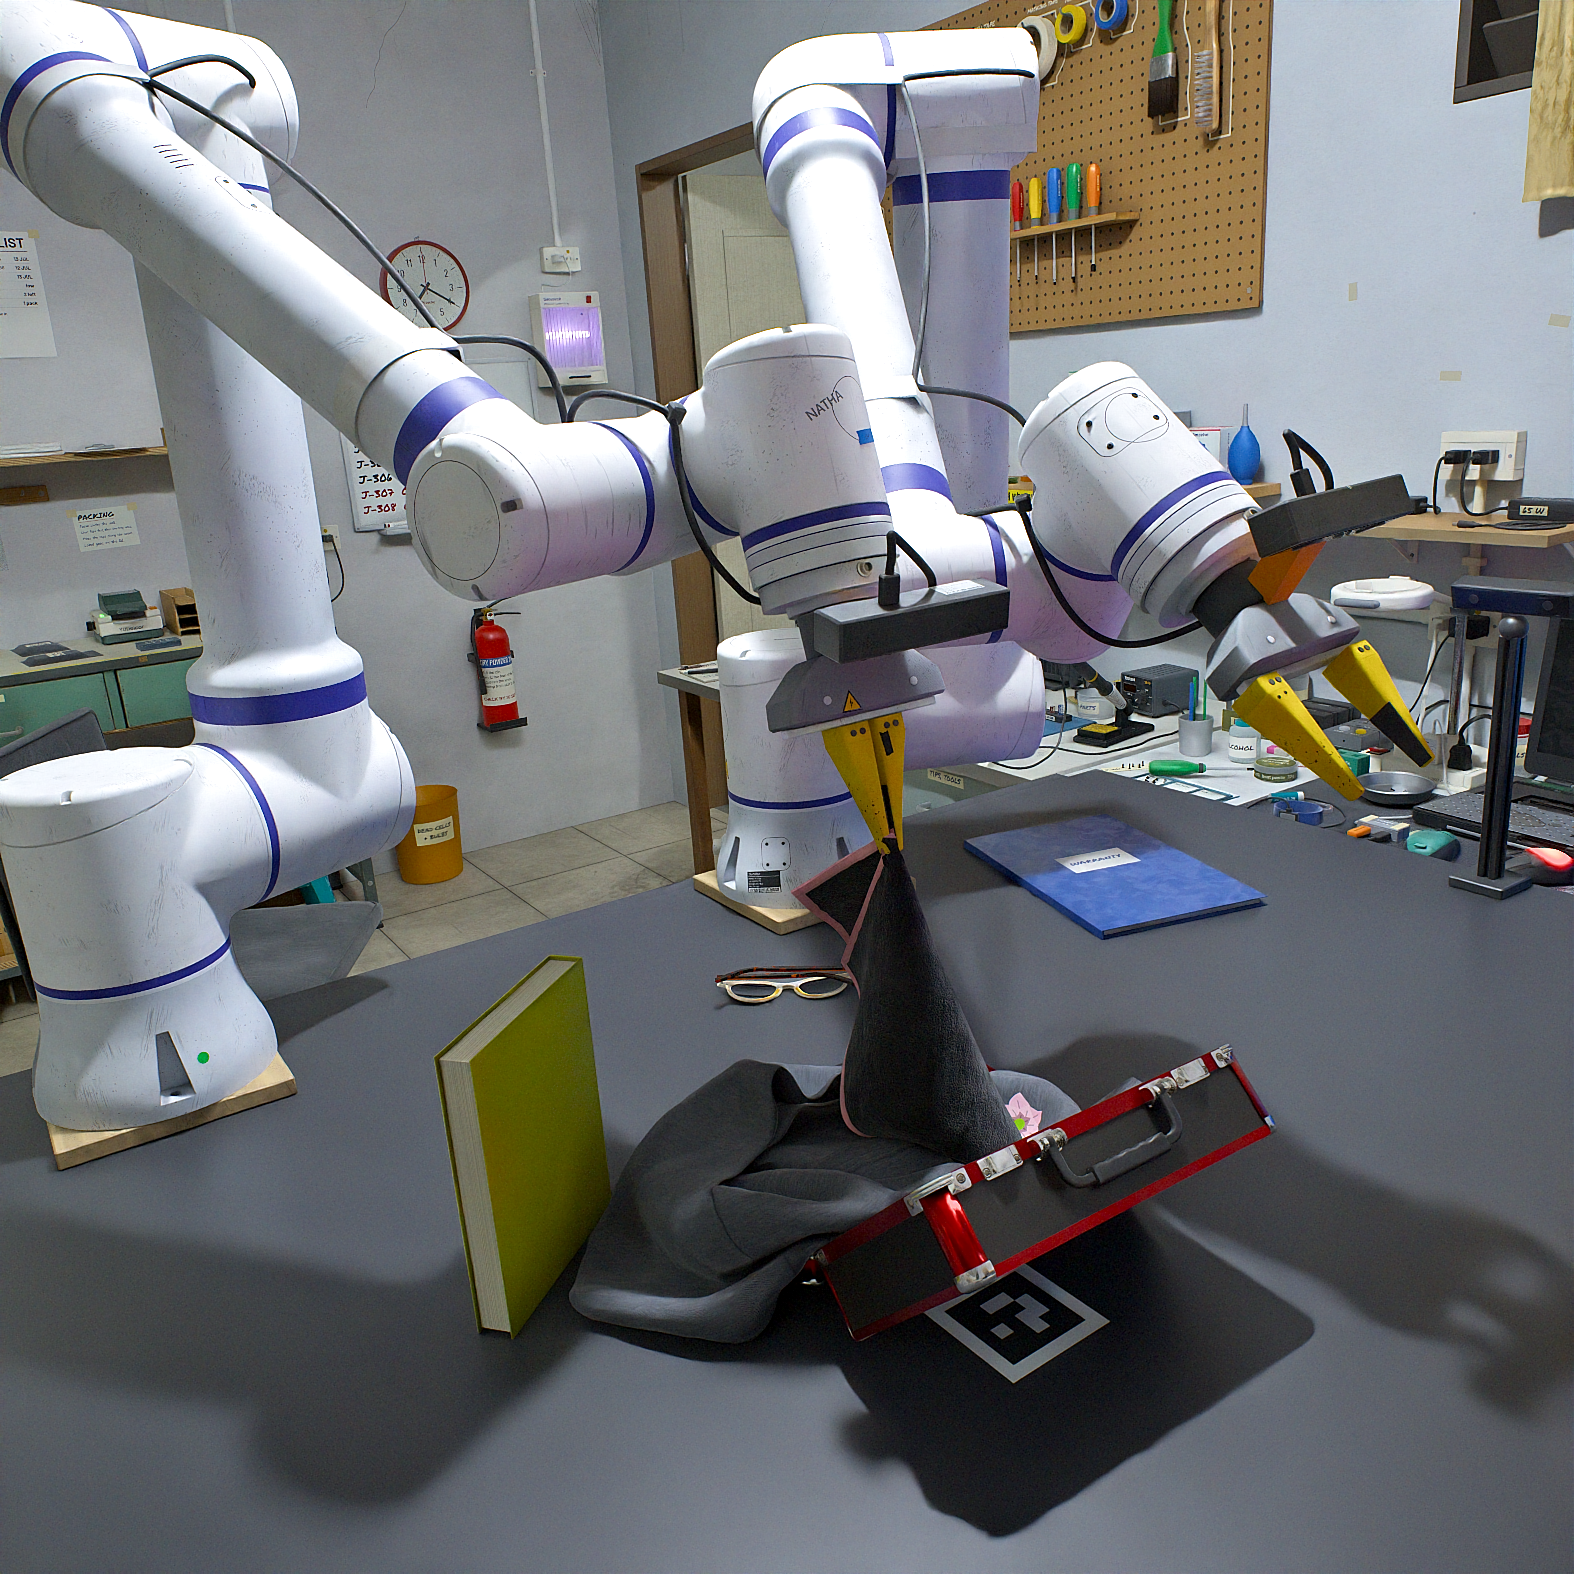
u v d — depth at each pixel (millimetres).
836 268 1120
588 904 3791
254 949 2433
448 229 3867
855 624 756
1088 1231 913
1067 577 964
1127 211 2495
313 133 3618
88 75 917
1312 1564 651
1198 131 2331
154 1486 748
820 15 3136
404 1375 821
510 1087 833
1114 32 2433
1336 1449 718
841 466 825
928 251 1104
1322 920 1384
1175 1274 864
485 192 3904
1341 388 2231
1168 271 2447
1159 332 2518
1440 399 2094
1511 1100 1034
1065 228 2550
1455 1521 669
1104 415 882
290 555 1180
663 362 4136
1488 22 1955
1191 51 2308
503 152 3908
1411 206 2067
